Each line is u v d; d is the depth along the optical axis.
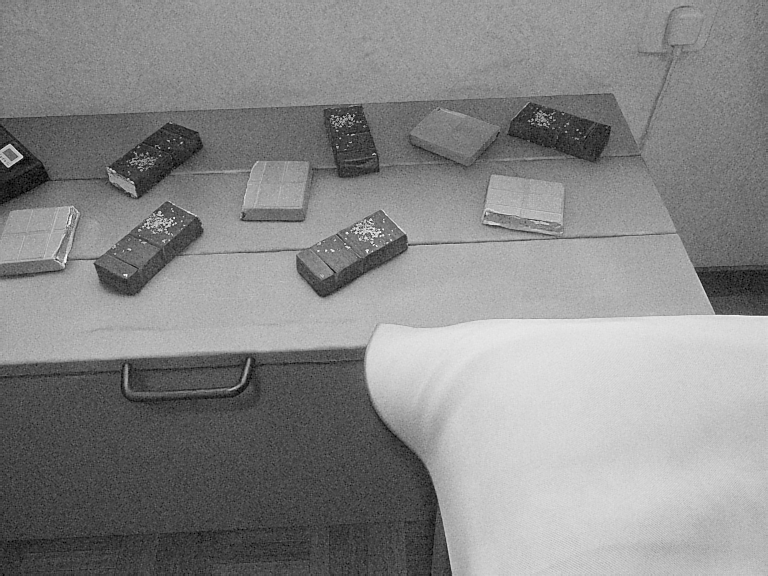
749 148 1.023
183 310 0.664
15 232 0.715
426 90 0.932
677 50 0.871
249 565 0.954
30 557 0.967
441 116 0.838
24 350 0.636
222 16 0.847
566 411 0.370
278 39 0.872
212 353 0.632
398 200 0.761
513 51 0.895
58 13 0.837
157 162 0.778
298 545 0.971
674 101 0.959
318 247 0.685
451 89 0.933
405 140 0.831
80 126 0.862
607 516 0.331
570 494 0.345
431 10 0.851
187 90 0.920
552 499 0.347
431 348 0.471
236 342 0.638
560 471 0.353
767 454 0.354
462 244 0.715
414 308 0.660
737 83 0.942
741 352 0.392
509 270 0.690
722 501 0.336
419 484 0.861
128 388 0.617
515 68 0.913
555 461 0.357
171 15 0.844
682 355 0.391
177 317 0.659
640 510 0.331
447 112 0.844
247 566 0.953
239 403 0.713
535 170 0.790
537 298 0.666
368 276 0.688
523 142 0.824
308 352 0.635
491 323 0.456
